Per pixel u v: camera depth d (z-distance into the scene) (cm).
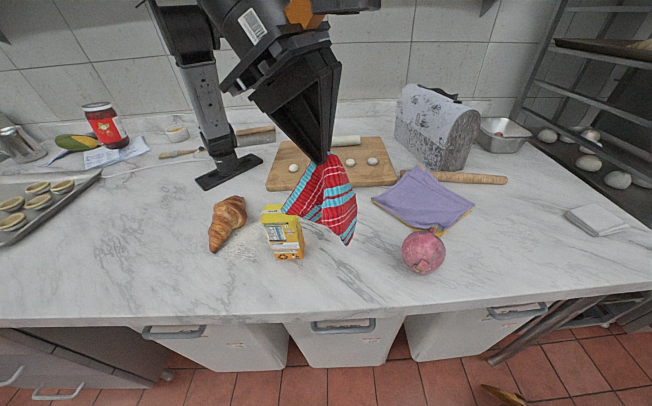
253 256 42.7
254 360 77.5
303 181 26.7
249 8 15.0
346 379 95.0
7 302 35.6
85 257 42.9
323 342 66.3
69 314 34.1
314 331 50.2
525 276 37.7
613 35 79.2
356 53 81.5
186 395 90.7
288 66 16.5
